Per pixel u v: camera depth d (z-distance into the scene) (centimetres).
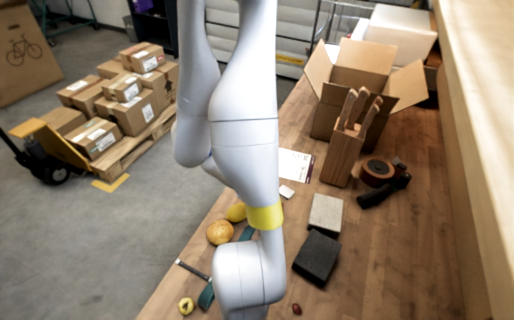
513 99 24.0
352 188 89.8
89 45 381.2
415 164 99.8
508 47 33.6
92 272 153.7
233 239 74.2
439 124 119.5
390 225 79.9
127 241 168.5
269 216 34.0
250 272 34.9
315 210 77.7
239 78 30.8
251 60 31.1
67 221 176.7
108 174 196.8
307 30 292.3
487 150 18.6
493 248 14.0
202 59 36.8
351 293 65.3
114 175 202.7
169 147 233.7
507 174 16.9
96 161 197.6
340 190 88.9
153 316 59.7
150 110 226.9
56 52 359.8
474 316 25.0
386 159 101.1
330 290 65.6
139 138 218.5
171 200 192.9
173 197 194.9
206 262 69.2
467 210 31.9
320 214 76.8
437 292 66.4
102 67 236.6
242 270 34.9
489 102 23.4
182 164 50.1
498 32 37.8
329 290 65.5
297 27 294.4
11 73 260.7
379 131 95.6
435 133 114.5
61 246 164.1
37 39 272.1
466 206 32.4
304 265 65.7
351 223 79.8
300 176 92.6
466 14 43.9
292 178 91.8
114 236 170.6
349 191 88.8
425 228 79.7
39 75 284.2
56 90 291.6
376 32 116.1
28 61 270.8
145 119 224.4
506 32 38.0
